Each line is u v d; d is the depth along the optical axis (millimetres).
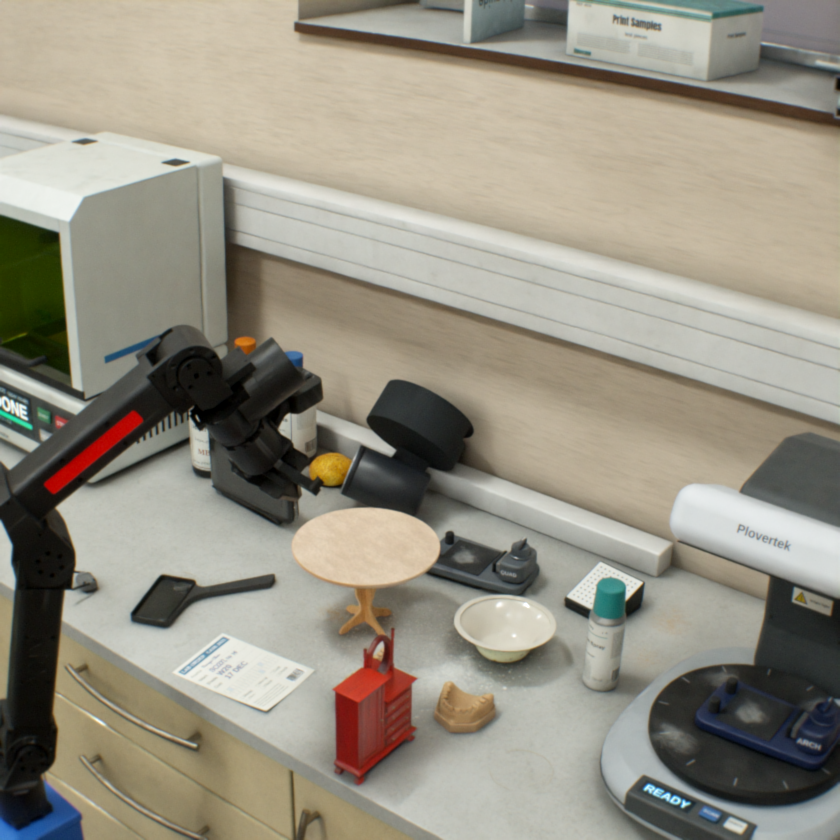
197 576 1818
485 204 1873
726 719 1409
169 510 1982
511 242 1819
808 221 1575
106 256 1916
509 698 1591
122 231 1927
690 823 1312
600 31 1693
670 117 1644
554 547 1916
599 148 1726
